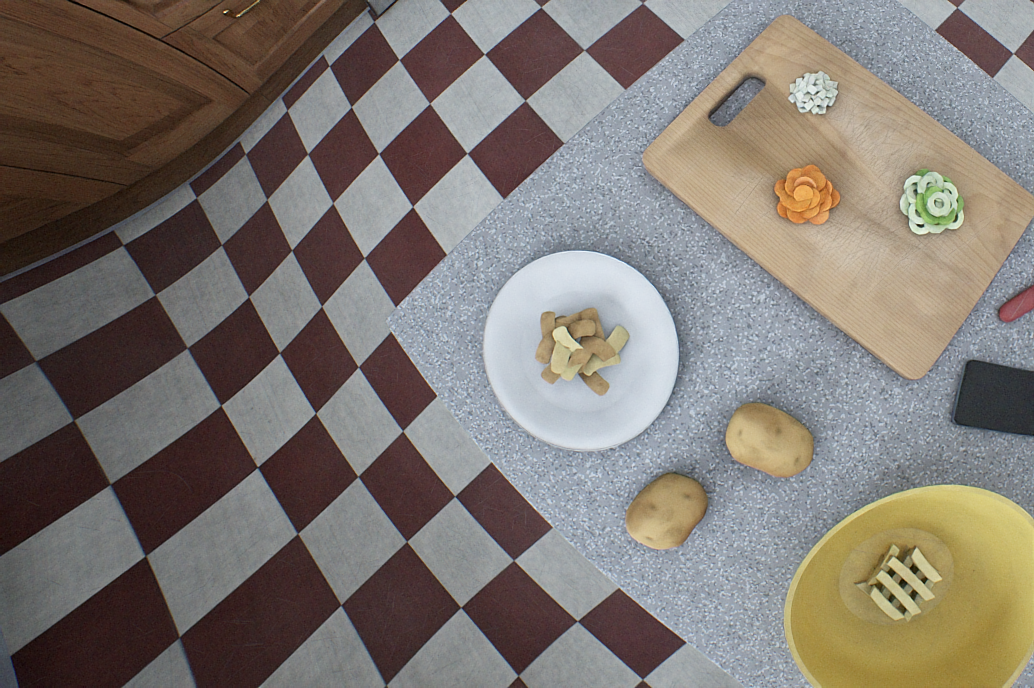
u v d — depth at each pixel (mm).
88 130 1080
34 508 1076
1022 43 1699
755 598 506
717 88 685
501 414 558
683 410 578
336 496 1105
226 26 1148
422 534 1100
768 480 557
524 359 575
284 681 981
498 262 617
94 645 1003
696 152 657
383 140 1464
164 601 1022
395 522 1102
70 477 1094
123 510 1074
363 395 1211
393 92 1518
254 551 1050
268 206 1359
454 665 1000
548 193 649
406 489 1138
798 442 535
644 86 703
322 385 1203
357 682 982
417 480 1152
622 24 1633
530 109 1526
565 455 550
